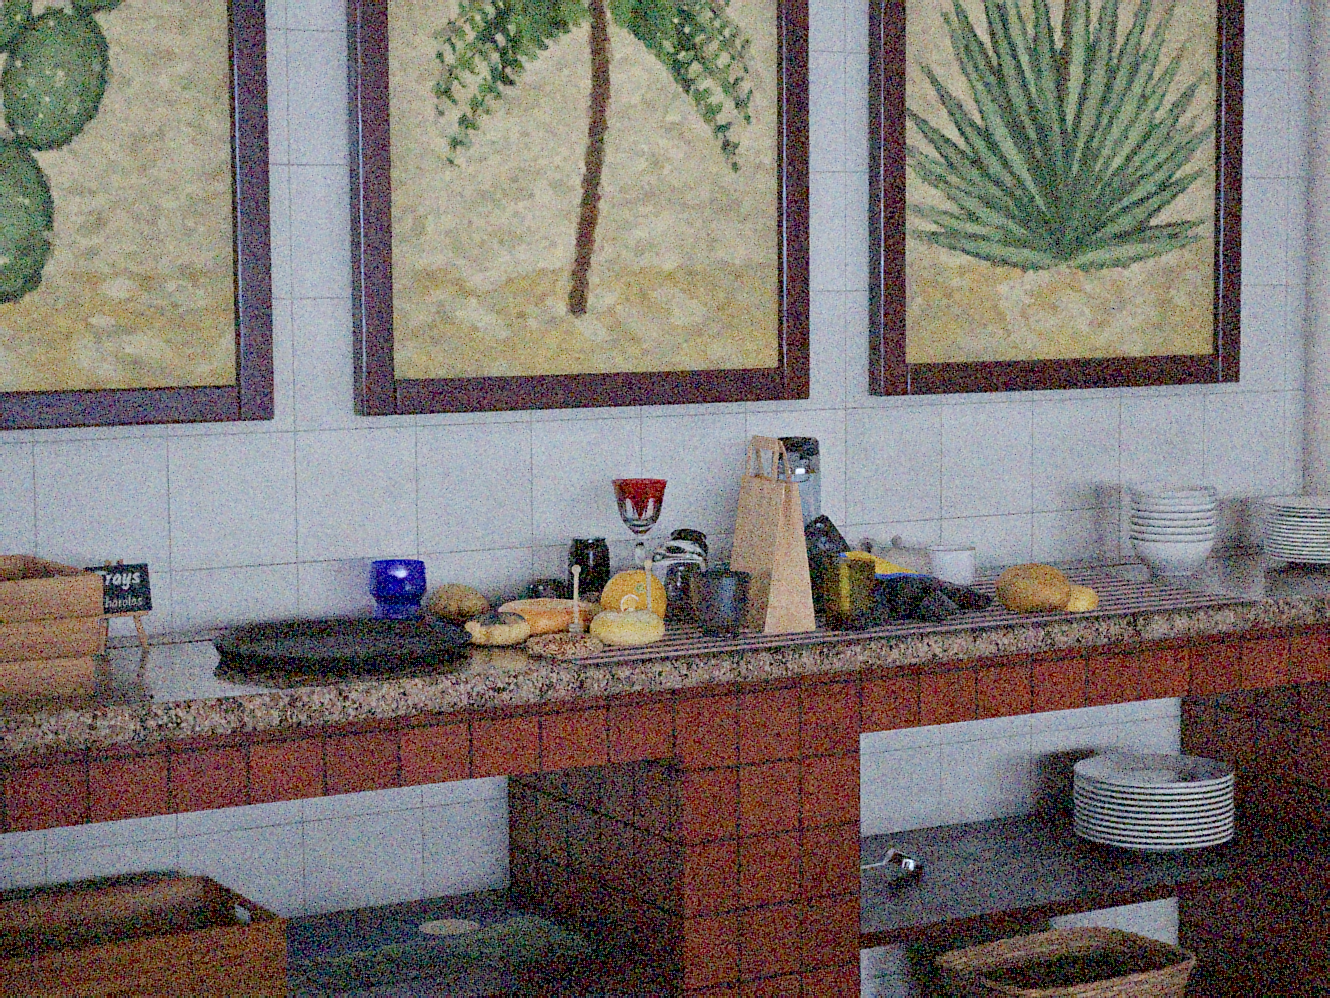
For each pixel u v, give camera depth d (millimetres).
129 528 3777
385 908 3999
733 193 4222
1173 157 4679
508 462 4078
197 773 3267
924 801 4536
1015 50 4484
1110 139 4604
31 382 3666
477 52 3974
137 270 3731
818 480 4136
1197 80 4693
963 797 4578
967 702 3867
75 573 3331
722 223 4215
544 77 4034
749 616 3815
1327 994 4518
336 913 3970
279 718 3263
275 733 3315
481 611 3810
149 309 3744
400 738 3404
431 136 3946
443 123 3954
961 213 4453
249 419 3816
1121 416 4692
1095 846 4386
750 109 4226
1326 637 4223
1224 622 4044
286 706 3267
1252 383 4844
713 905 3668
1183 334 4722
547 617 3712
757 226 4249
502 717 3477
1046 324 4563
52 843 3755
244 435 3855
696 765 3637
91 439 3739
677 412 4225
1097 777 4323
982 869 4226
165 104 3733
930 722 3835
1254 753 4647
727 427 4275
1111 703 4006
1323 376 4865
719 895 3672
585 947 3755
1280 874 4239
